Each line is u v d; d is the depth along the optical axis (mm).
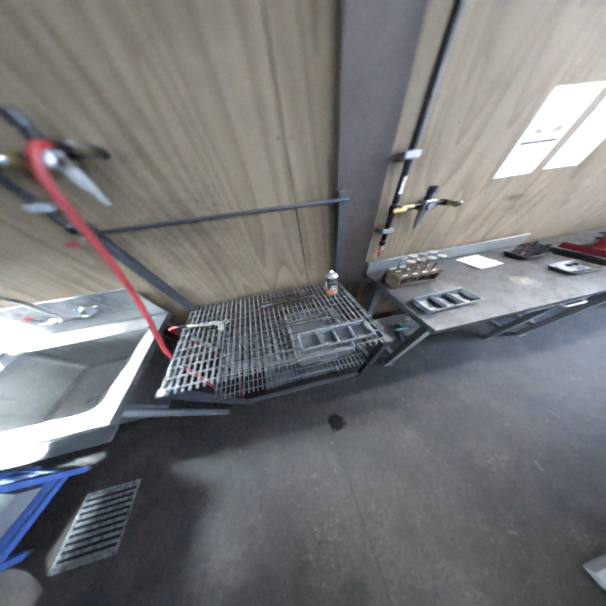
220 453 1030
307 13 341
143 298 793
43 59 319
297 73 398
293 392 1274
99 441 973
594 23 440
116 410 537
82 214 519
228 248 723
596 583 635
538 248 991
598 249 964
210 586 698
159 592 697
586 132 666
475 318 695
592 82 541
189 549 772
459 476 874
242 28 339
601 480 824
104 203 472
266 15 334
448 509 796
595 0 410
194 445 1073
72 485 976
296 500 858
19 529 787
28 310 706
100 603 690
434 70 413
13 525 790
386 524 778
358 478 899
